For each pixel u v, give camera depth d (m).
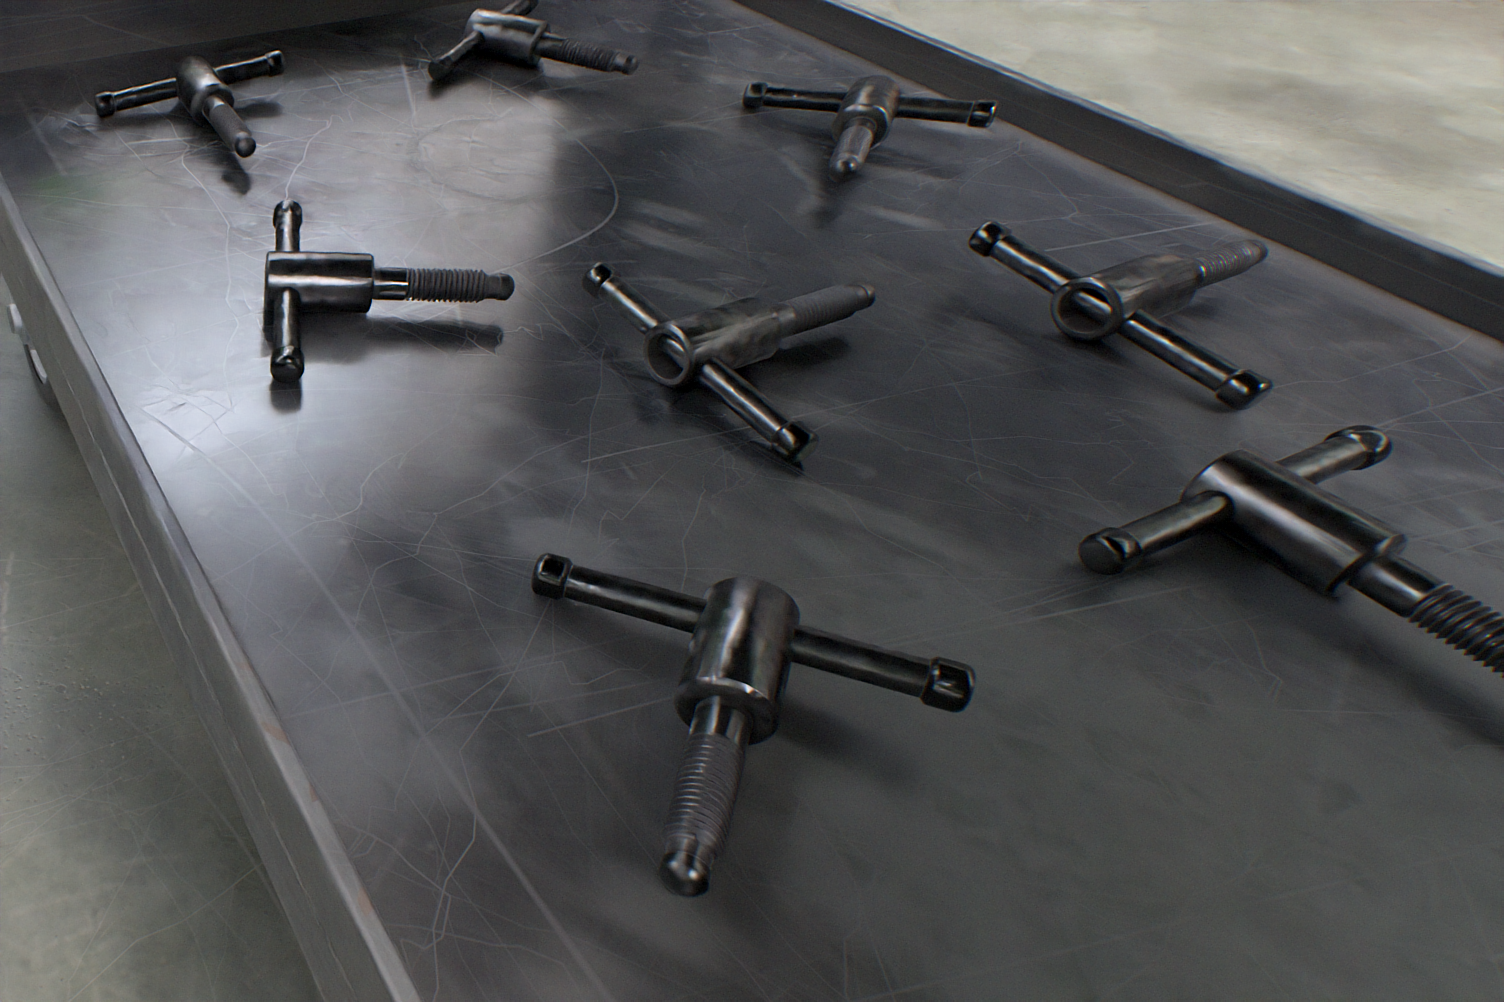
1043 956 0.189
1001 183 0.391
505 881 0.203
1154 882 0.199
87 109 0.469
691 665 0.222
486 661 0.241
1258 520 0.249
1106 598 0.248
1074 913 0.195
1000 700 0.229
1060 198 0.382
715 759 0.205
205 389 0.318
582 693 0.234
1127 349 0.316
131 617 0.454
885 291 0.343
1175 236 0.361
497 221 0.384
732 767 0.204
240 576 0.263
